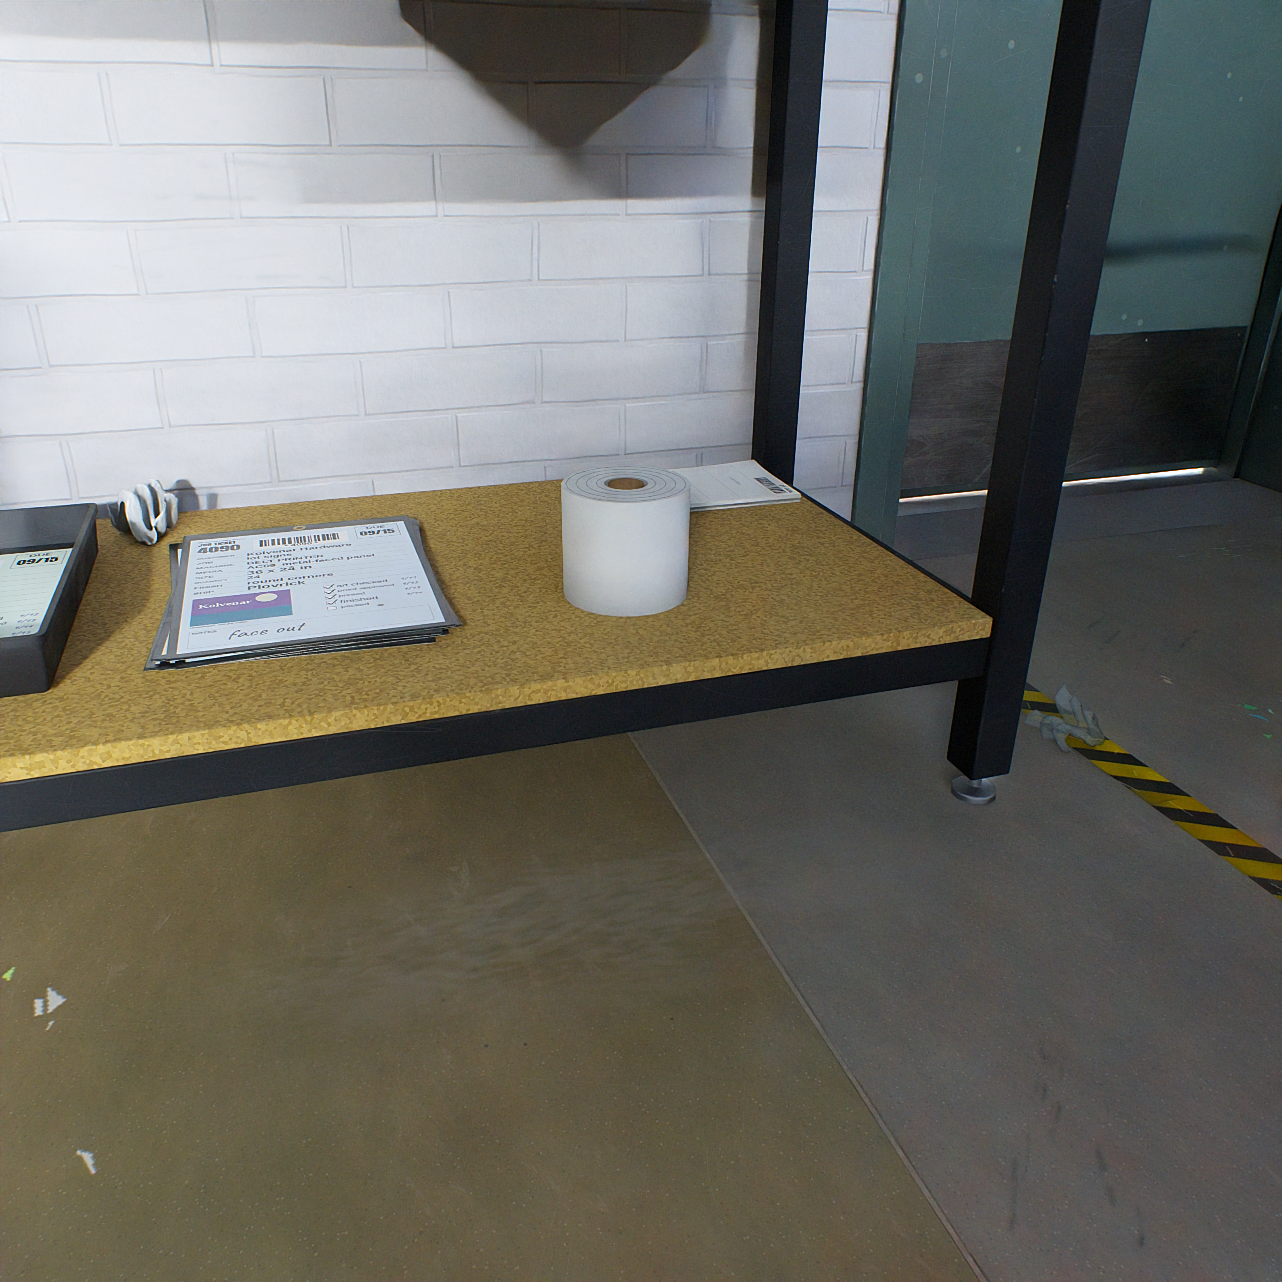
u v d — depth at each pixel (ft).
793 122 3.951
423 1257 2.018
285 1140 2.251
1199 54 5.638
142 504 3.658
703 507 4.005
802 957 2.766
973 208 5.594
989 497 3.076
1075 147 2.583
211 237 3.696
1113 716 3.941
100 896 2.971
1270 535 5.780
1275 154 6.037
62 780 2.451
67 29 3.338
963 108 5.355
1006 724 3.295
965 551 5.524
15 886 3.008
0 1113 2.309
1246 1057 2.473
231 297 3.792
